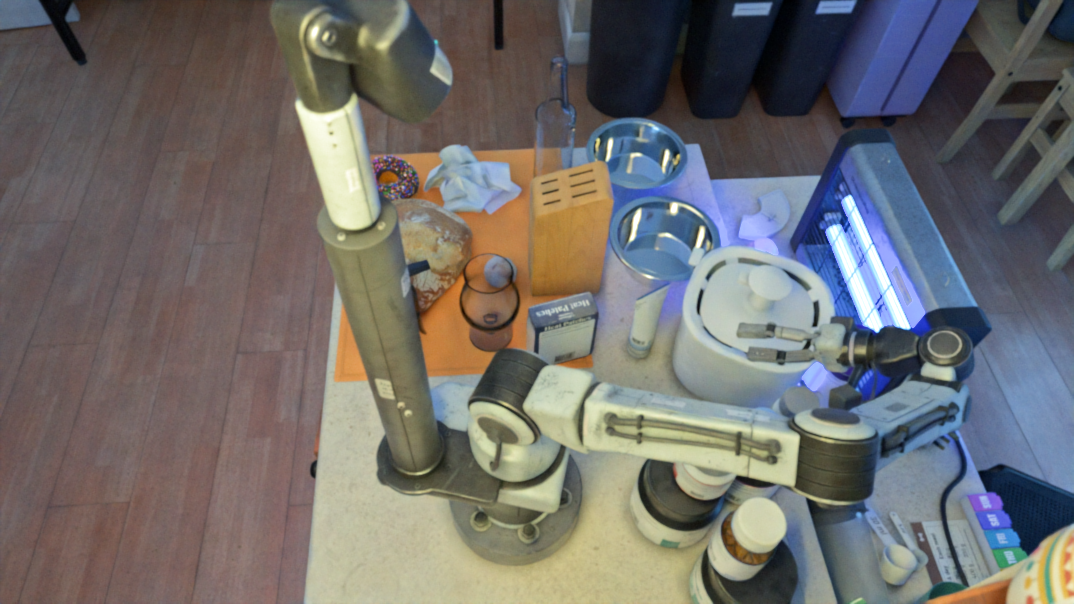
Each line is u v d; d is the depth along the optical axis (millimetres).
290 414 2019
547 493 779
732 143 2697
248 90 2803
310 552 920
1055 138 2628
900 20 2352
